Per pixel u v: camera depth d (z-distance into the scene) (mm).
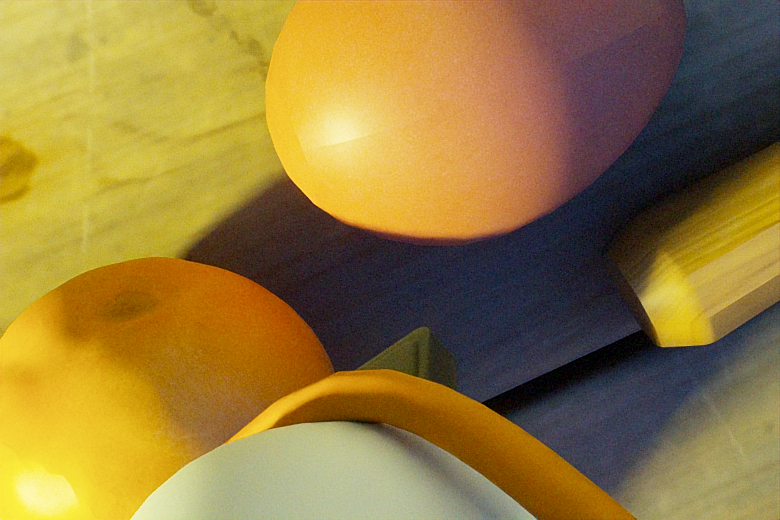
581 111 231
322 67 230
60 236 280
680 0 248
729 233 258
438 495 89
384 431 97
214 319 234
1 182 276
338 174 234
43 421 225
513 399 304
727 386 300
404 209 235
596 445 299
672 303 259
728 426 301
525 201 237
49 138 276
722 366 299
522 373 295
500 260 290
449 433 89
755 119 290
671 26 242
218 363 228
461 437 88
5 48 272
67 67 274
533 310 292
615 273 275
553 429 297
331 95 229
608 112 235
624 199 290
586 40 228
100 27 273
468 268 289
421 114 224
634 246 265
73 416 223
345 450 93
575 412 297
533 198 237
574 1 228
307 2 238
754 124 290
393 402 94
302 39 234
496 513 89
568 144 232
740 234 257
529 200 237
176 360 226
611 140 240
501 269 290
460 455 89
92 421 222
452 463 93
